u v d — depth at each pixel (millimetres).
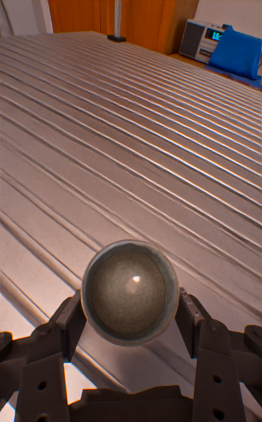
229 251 169
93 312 99
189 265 156
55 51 465
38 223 156
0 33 1715
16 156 200
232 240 178
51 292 125
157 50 744
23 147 211
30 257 137
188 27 675
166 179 215
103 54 501
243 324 132
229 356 56
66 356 75
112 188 209
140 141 263
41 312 126
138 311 115
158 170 223
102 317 104
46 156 207
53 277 132
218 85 496
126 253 128
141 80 411
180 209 191
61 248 146
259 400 58
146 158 235
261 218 203
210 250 180
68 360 76
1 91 285
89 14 792
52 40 521
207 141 286
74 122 269
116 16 586
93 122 267
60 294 126
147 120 306
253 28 716
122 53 539
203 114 349
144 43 757
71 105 294
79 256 144
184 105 360
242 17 711
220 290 155
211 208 199
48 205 172
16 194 170
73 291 128
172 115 323
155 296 119
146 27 709
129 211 179
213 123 336
